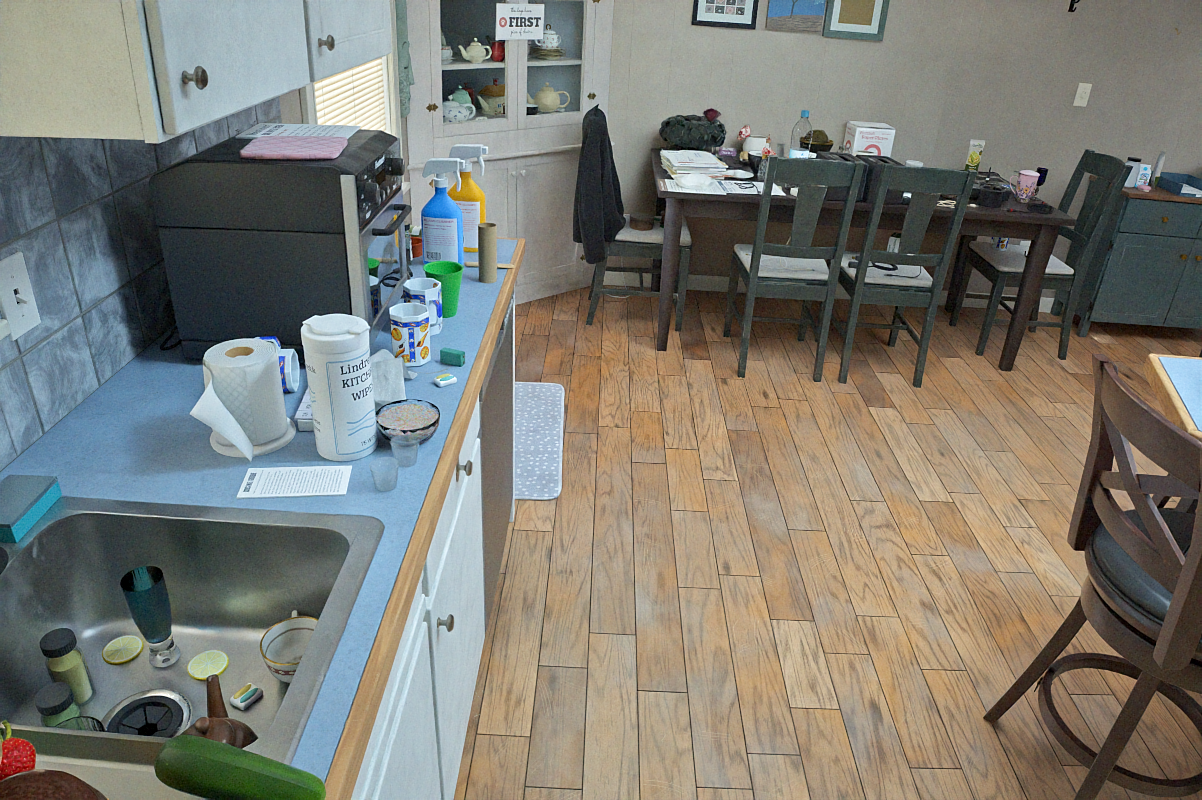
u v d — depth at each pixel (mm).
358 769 794
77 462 1179
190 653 1109
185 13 996
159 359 1488
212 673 1077
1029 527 2739
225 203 1332
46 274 1220
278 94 1309
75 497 1098
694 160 3643
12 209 1134
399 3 3117
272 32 1265
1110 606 1528
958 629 2282
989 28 3935
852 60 4024
